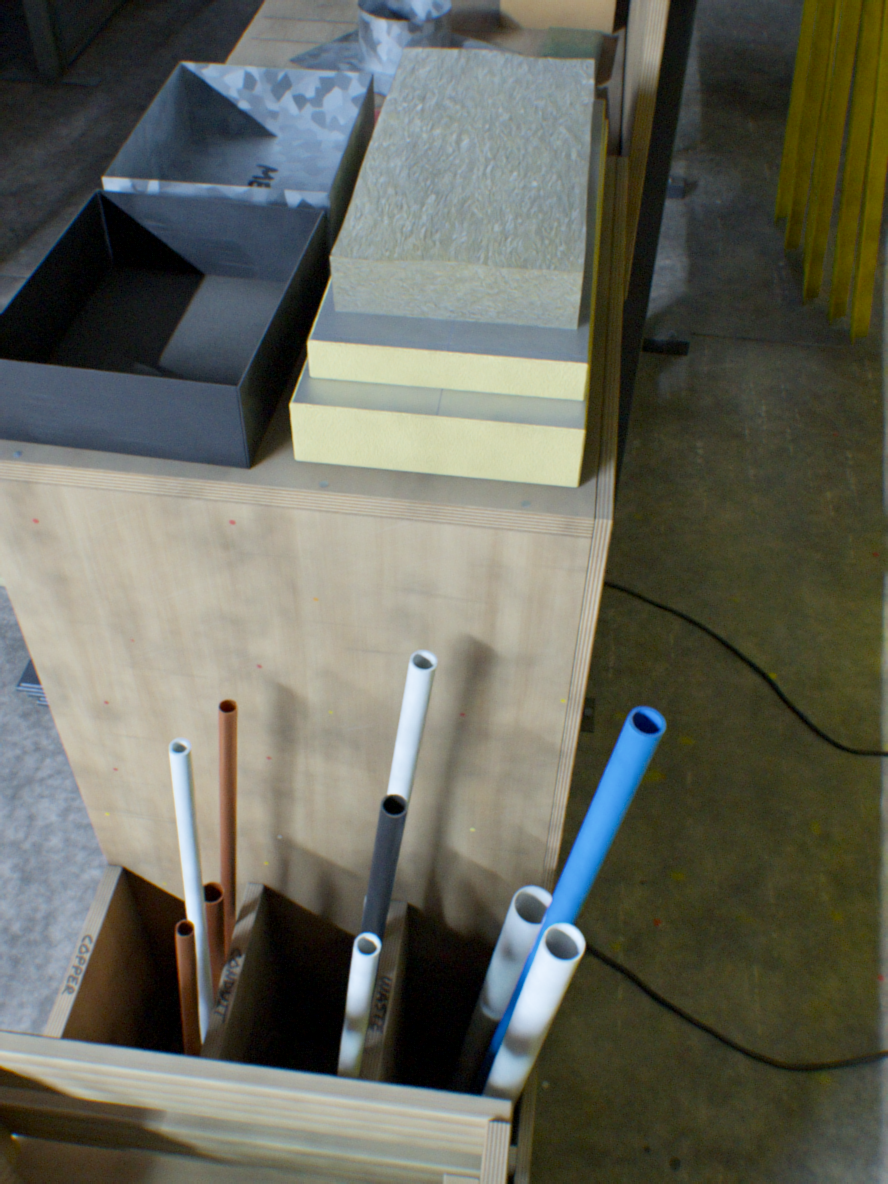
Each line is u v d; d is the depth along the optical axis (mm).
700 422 2478
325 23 1683
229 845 1049
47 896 1682
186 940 909
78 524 854
